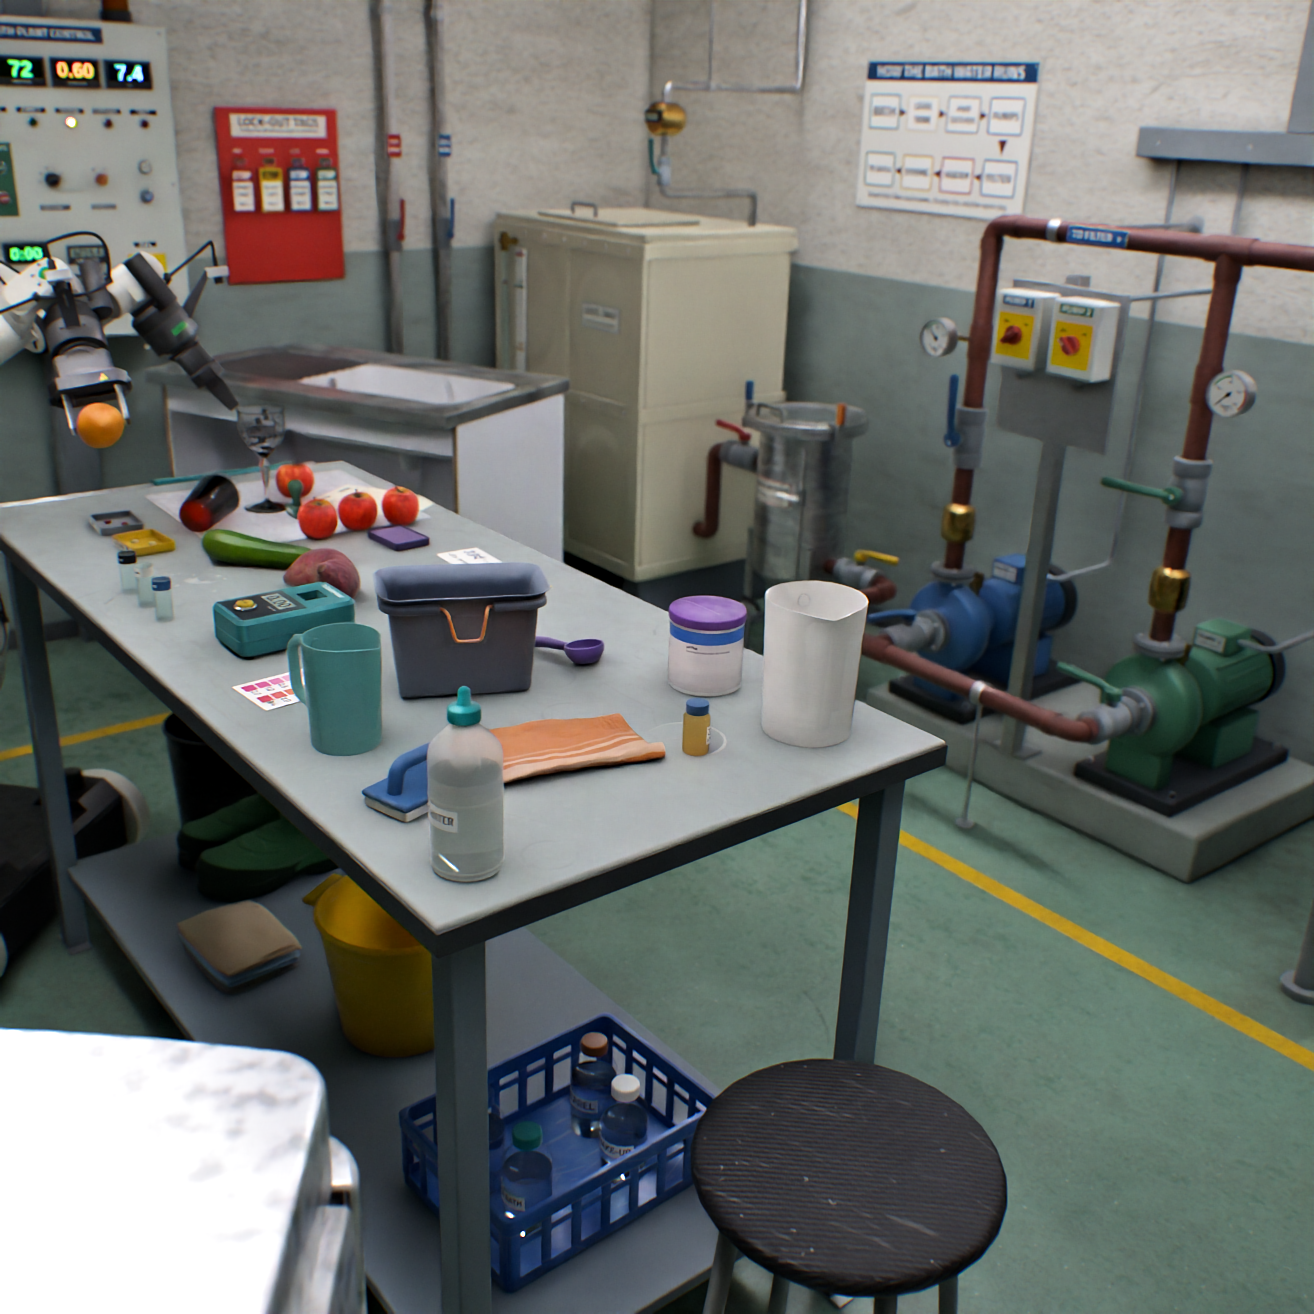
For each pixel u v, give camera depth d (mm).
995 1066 2472
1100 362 2901
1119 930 2897
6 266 2457
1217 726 3239
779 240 4285
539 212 4417
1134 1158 2266
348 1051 2173
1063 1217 2140
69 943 2702
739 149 4589
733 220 4682
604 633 1958
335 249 4337
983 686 3156
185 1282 762
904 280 4155
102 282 2236
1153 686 3092
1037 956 2798
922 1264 1275
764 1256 1286
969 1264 1294
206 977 2340
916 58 3951
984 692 3149
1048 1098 2397
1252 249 2720
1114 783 3209
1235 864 3170
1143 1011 2638
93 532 2313
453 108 4446
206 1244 788
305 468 2525
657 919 2878
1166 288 3495
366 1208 1870
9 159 3525
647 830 1436
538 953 2438
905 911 2938
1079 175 3621
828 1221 1316
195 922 2403
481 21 4412
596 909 2905
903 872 3087
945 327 3297
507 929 1309
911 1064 2469
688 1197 1908
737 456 4180
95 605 1994
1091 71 3532
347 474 2709
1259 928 2922
